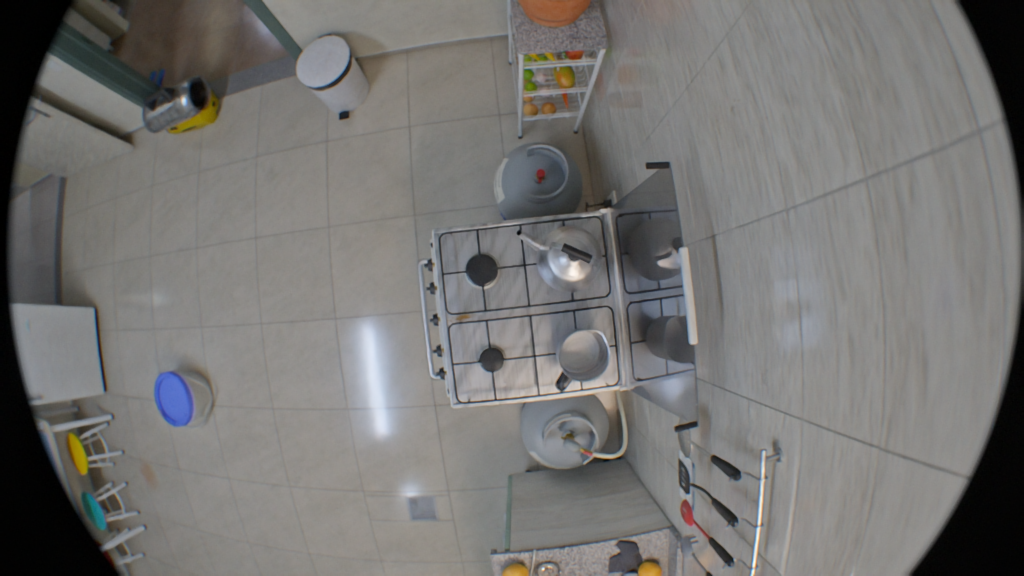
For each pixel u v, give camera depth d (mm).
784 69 547
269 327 2186
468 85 2304
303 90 2314
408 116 2290
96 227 2251
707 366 993
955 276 275
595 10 1435
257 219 2243
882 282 402
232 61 2347
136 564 1974
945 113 260
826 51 437
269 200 2253
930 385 306
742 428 802
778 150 613
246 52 2351
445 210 2240
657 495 1441
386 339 2180
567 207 1859
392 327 2186
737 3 626
